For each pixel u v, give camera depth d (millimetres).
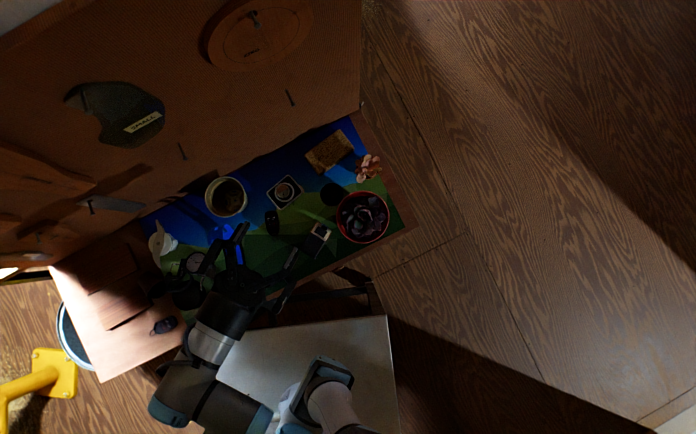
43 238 735
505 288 1866
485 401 1839
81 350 1360
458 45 1925
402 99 1910
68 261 972
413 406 1837
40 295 1858
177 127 627
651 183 1893
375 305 1156
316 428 791
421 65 1919
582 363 1848
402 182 1890
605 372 1846
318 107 848
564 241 1877
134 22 374
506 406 1838
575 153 1899
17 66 347
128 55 415
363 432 606
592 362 1848
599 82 1918
